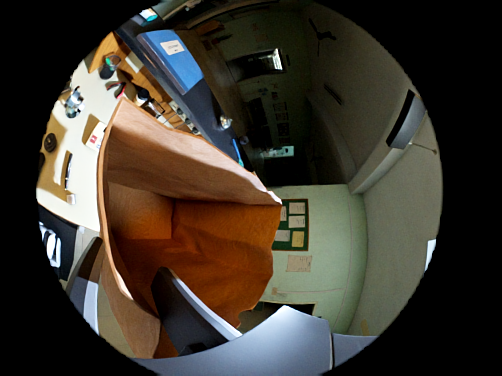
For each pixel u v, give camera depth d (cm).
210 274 19.4
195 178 9.8
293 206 206.9
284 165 845.5
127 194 23.9
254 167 557.4
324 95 242.5
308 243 170.7
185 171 8.4
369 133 111.4
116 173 10.8
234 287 16.2
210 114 47.5
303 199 204.0
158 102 44.8
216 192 16.9
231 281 17.8
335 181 303.0
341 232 155.0
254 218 24.9
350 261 125.6
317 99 293.8
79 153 15.7
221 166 7.2
